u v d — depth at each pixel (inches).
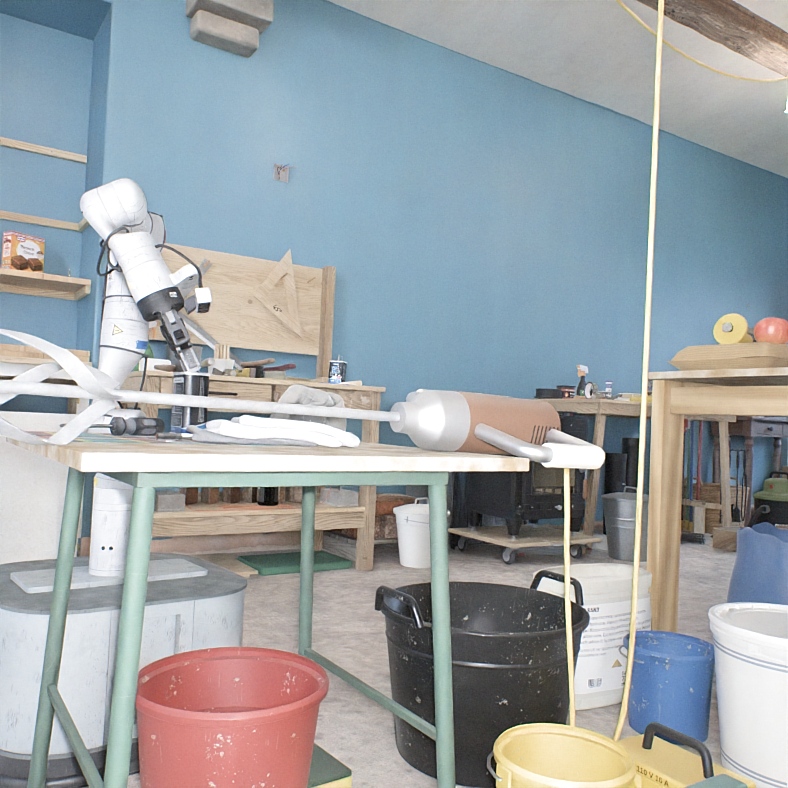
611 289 189.66
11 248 123.37
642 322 196.07
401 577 120.03
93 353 122.25
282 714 39.31
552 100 178.67
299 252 142.33
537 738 44.86
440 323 160.37
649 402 162.40
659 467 76.71
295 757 40.93
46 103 132.97
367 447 45.20
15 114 130.29
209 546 132.46
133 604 31.56
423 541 127.69
